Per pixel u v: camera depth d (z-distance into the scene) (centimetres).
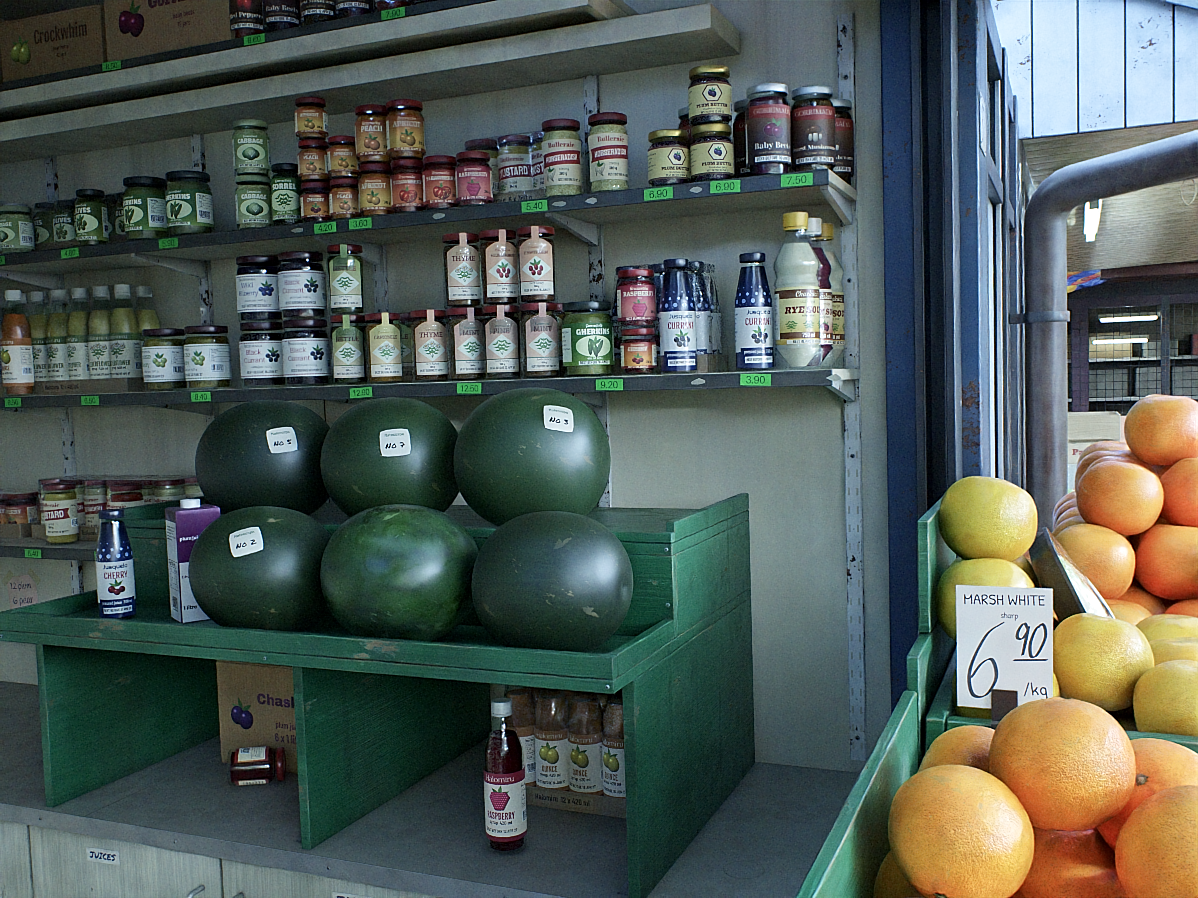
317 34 201.6
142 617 192.4
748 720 200.2
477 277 197.3
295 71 225.8
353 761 182.4
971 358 179.5
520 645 152.0
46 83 228.1
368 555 157.8
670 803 161.8
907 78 180.3
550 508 173.7
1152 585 139.5
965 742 80.0
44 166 262.6
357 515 164.7
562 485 172.2
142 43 221.0
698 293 189.3
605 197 182.2
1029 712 73.9
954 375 171.2
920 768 82.4
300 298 209.4
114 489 231.1
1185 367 1025.4
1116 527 140.6
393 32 195.5
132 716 209.9
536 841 173.0
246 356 214.7
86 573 268.6
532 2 184.8
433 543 159.0
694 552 172.4
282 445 192.9
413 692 199.0
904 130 181.0
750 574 201.8
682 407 206.7
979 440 180.0
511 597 148.6
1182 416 145.3
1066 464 249.8
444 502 188.1
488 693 224.2
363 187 202.3
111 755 205.3
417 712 200.2
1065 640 105.2
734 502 192.6
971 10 175.8
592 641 151.1
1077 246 636.1
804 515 199.2
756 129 173.4
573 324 187.2
